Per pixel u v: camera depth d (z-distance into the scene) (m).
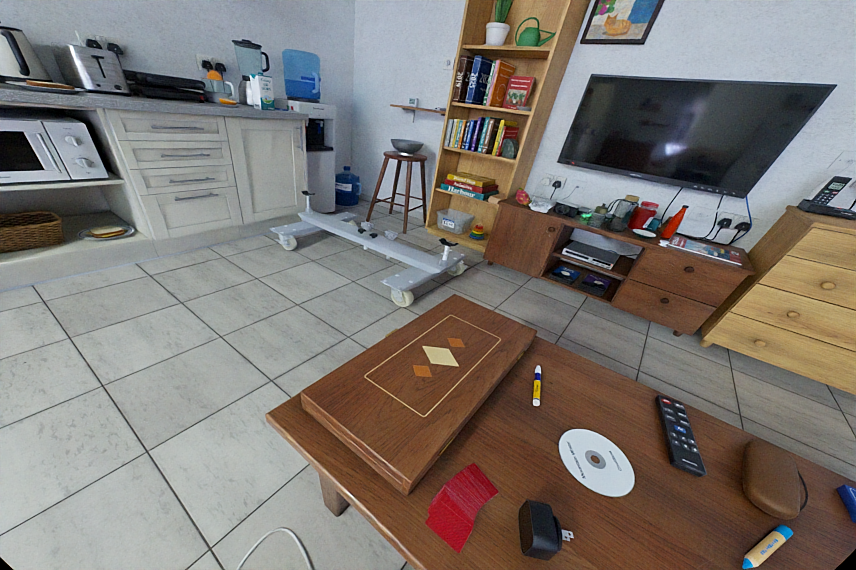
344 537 0.749
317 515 0.781
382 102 2.614
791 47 1.350
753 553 0.447
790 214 1.461
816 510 0.523
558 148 1.998
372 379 0.586
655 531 0.465
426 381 0.598
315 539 0.740
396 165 2.788
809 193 1.476
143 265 1.672
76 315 1.292
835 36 1.279
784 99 1.345
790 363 1.411
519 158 1.892
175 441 0.898
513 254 1.992
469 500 0.463
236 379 1.105
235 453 0.887
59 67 1.403
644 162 1.690
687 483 0.534
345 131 2.879
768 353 1.440
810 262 1.253
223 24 1.884
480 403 0.600
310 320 1.439
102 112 1.309
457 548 0.417
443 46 2.155
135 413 0.957
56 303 1.342
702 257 1.443
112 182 1.438
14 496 0.753
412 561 0.404
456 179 2.223
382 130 2.726
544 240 1.841
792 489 0.512
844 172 1.398
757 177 1.474
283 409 0.565
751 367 1.516
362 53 2.539
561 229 1.781
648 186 1.806
